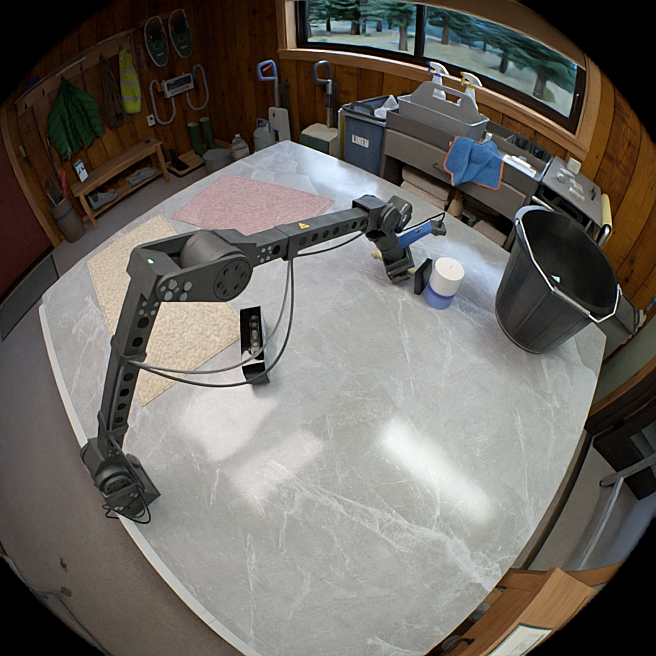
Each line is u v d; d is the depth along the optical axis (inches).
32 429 51.23
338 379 26.34
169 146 102.78
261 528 19.86
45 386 57.78
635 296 37.61
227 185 42.47
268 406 25.17
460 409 24.43
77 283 33.69
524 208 23.25
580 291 24.52
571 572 18.72
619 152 24.71
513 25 22.16
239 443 23.50
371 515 20.28
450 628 13.85
